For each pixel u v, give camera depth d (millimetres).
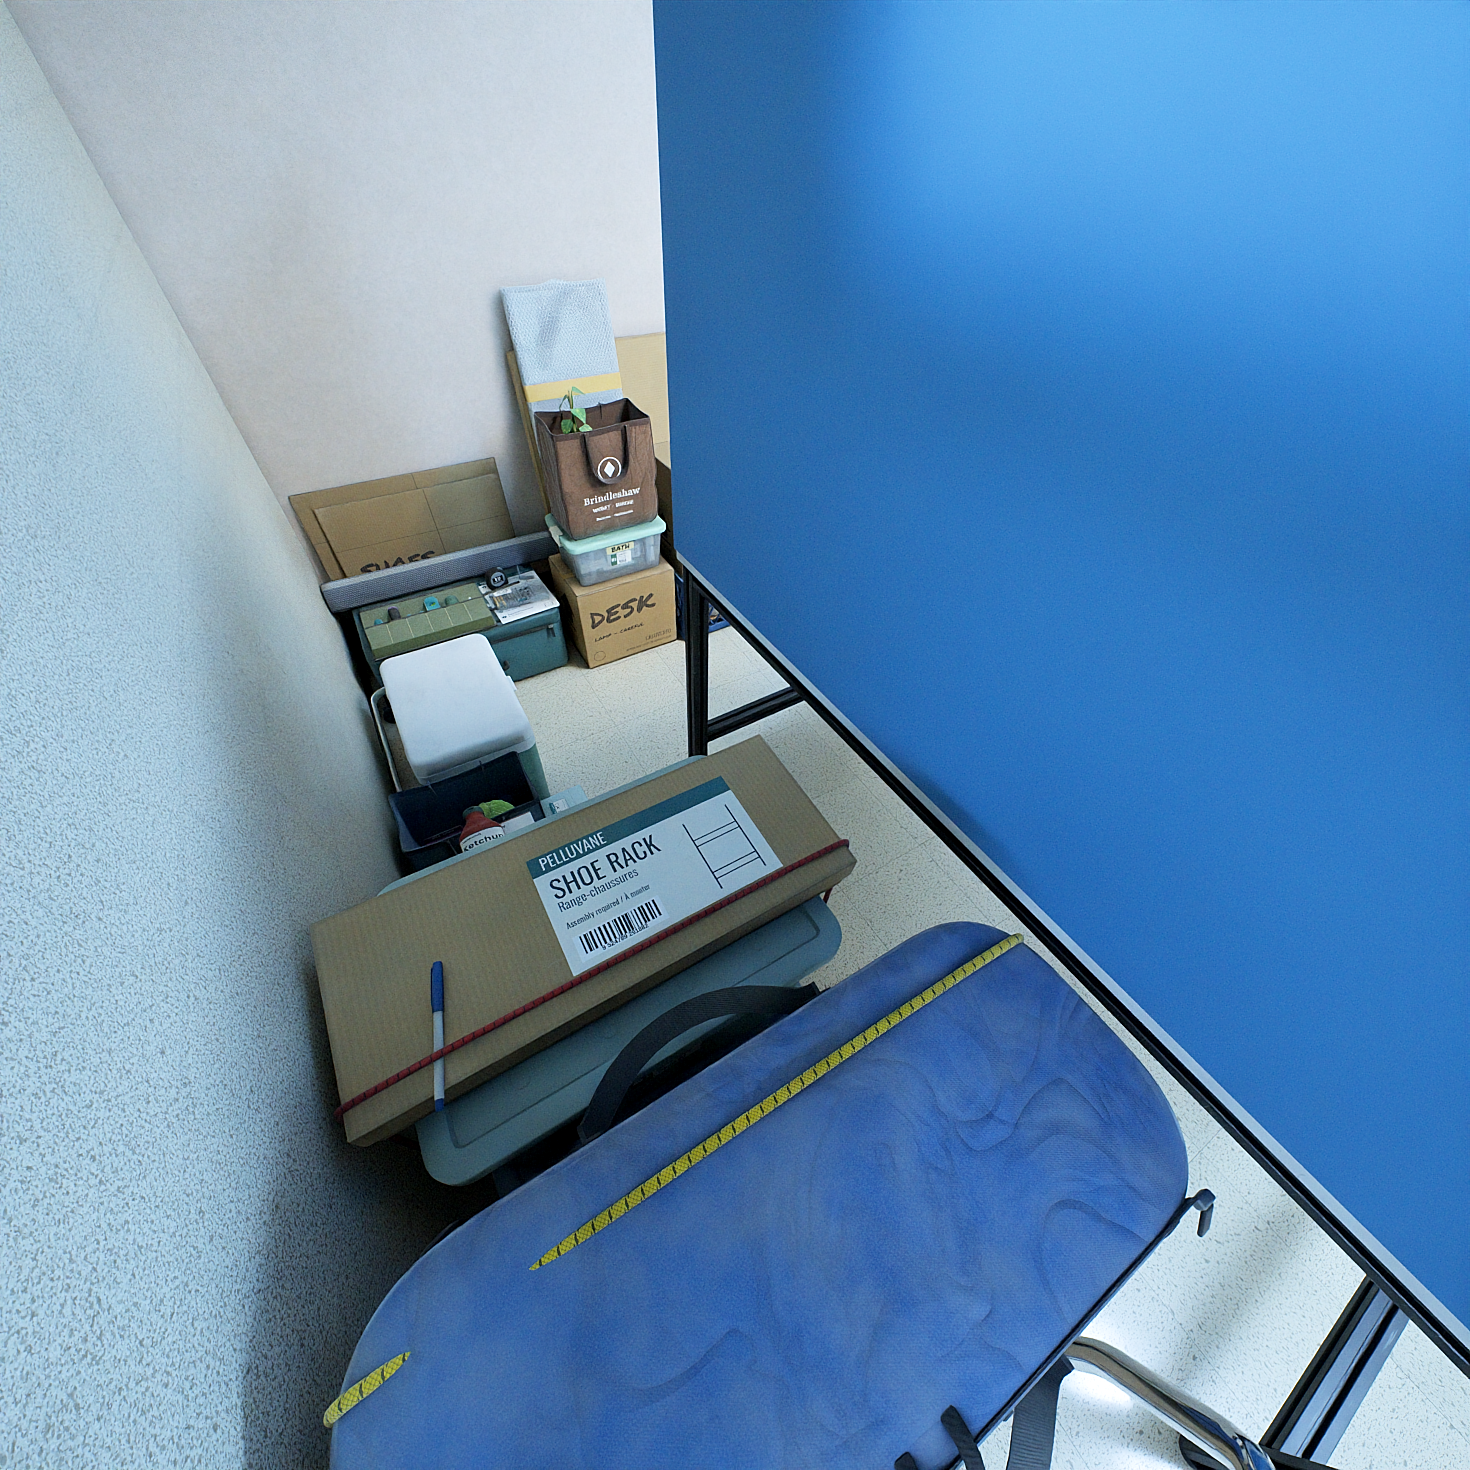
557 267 1903
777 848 795
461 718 1626
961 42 503
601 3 1580
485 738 1583
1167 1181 394
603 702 2208
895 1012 445
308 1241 490
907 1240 368
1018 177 505
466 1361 324
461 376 1961
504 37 1532
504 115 1623
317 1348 447
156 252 1471
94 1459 271
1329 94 352
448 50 1499
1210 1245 1232
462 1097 664
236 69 1359
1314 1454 897
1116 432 514
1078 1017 463
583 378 2053
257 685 954
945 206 565
